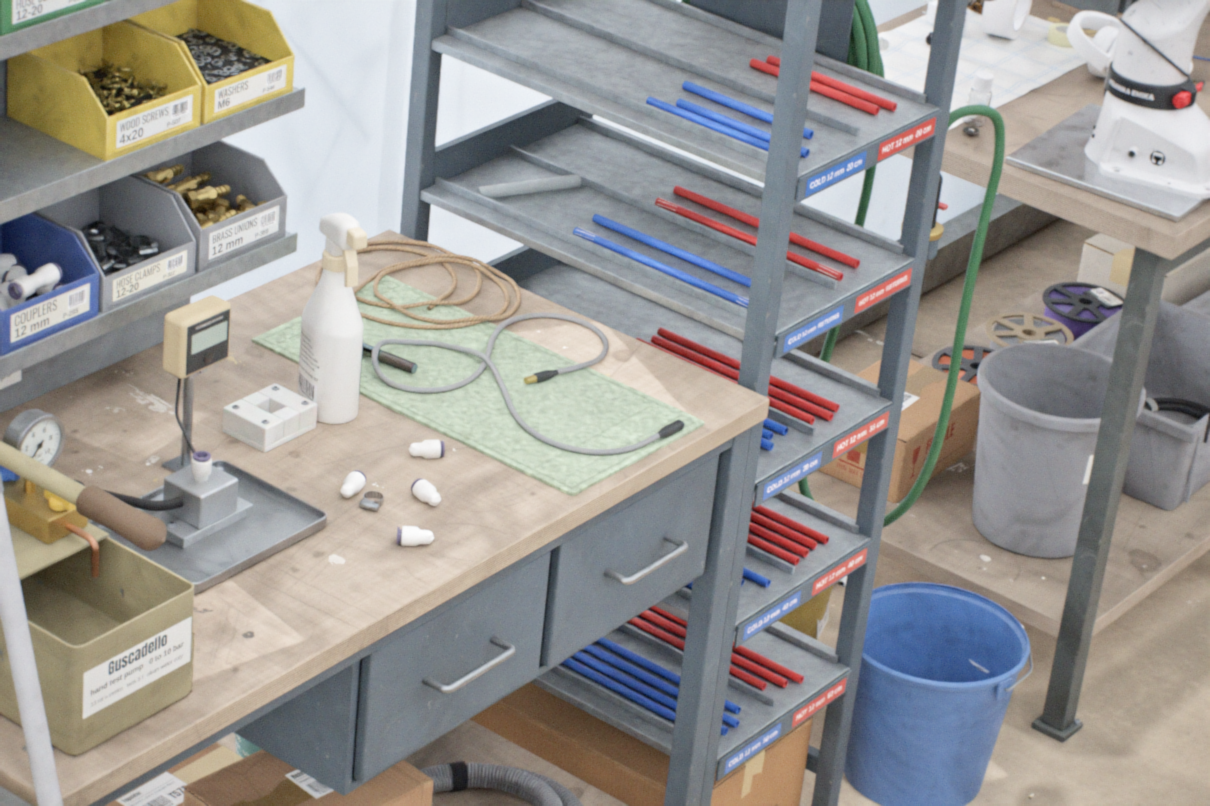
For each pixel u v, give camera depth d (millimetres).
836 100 4117
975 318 6233
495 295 4160
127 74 3649
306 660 3381
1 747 3193
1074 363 5132
